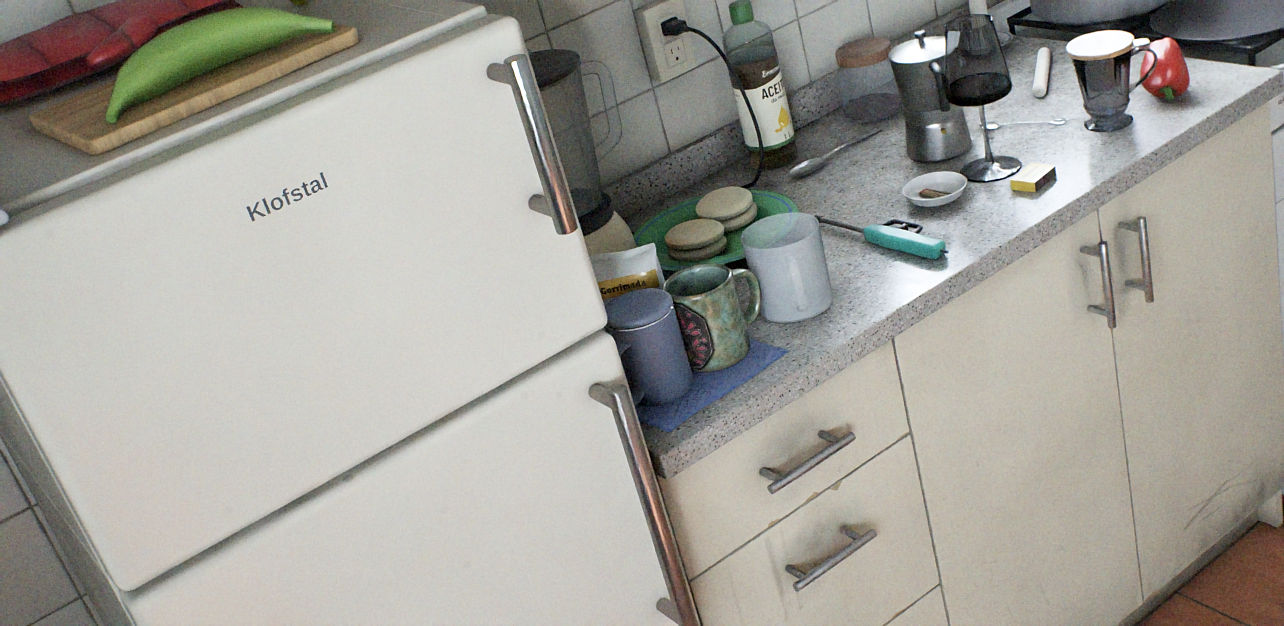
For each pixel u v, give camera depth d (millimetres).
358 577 1442
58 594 1901
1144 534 2310
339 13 1548
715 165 2331
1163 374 2227
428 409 1440
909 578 1997
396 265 1378
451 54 1356
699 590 1769
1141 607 2469
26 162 1324
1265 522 2608
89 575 1595
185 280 1263
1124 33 2096
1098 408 2151
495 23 1382
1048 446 2104
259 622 1391
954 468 1992
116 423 1260
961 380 1953
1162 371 2223
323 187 1315
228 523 1346
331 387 1371
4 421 1514
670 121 2279
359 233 1347
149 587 1330
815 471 1834
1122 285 2108
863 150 2271
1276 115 2241
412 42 1399
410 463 1443
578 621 1624
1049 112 2229
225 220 1270
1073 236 2013
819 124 2410
